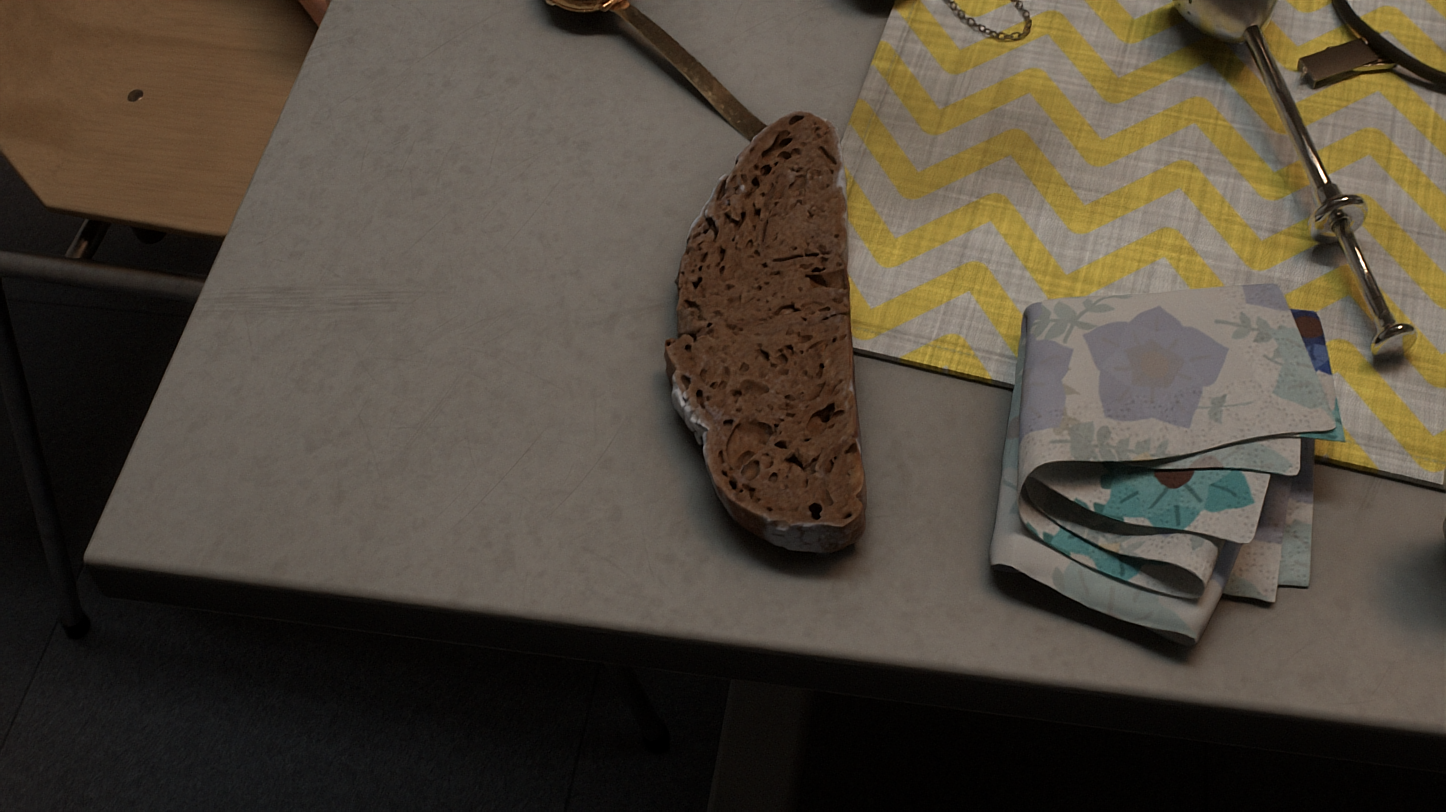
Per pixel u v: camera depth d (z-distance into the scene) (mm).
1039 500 557
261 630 1469
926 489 585
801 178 656
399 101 729
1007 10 719
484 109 720
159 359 1664
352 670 1436
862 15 731
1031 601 555
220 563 597
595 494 598
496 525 595
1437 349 594
